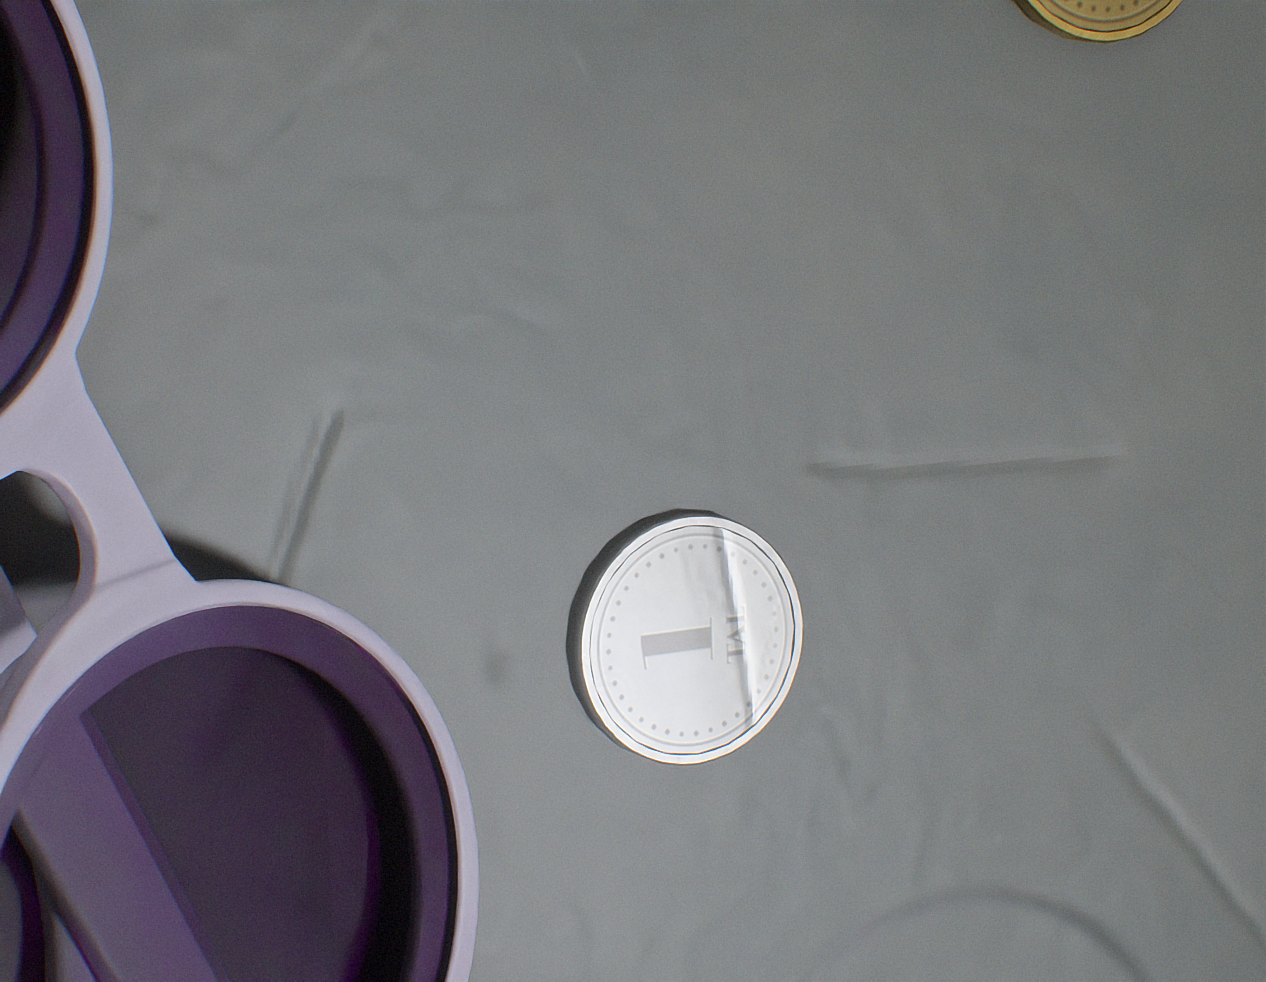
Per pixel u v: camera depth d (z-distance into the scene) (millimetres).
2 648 298
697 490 335
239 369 312
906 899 352
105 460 289
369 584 320
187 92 306
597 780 334
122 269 306
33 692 282
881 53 339
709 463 336
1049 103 349
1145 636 362
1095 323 355
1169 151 357
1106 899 364
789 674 340
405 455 320
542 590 329
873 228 341
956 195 345
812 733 345
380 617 321
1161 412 360
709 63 330
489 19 319
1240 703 369
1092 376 355
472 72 319
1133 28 350
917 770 351
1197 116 358
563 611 330
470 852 321
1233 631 368
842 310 341
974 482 350
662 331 332
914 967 354
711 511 336
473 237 321
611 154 327
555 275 326
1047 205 350
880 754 349
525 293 324
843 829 348
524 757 330
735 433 337
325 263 315
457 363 322
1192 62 357
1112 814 363
